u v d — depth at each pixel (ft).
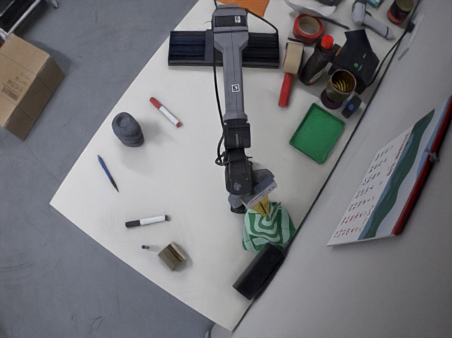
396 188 1.731
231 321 3.993
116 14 7.609
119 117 3.987
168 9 7.665
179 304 6.495
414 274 1.163
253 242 4.171
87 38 7.472
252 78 4.568
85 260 6.573
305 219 4.276
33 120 6.938
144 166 4.303
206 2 4.773
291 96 4.541
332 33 4.751
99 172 4.268
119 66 7.358
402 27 4.840
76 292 6.442
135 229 4.157
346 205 2.769
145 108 4.442
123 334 6.329
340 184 3.492
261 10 4.770
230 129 2.986
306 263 2.874
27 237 6.596
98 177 4.256
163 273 4.072
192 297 4.032
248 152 4.382
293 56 4.251
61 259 6.551
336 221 2.775
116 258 6.611
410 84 2.873
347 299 1.615
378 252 1.611
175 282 4.058
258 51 4.502
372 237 1.666
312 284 2.336
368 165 2.818
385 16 4.861
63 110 7.132
